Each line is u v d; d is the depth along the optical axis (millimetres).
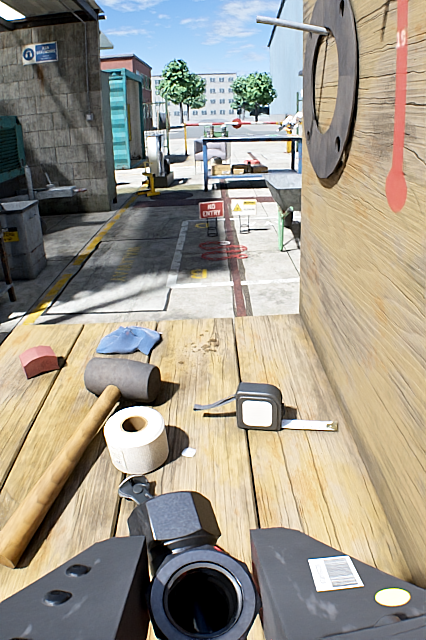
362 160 440
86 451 478
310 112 629
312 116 617
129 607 78
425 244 312
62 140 5176
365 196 438
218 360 686
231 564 103
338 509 405
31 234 3237
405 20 306
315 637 62
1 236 2682
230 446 500
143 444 436
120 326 720
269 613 83
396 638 52
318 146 591
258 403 510
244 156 12209
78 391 594
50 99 4975
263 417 517
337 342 572
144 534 124
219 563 102
